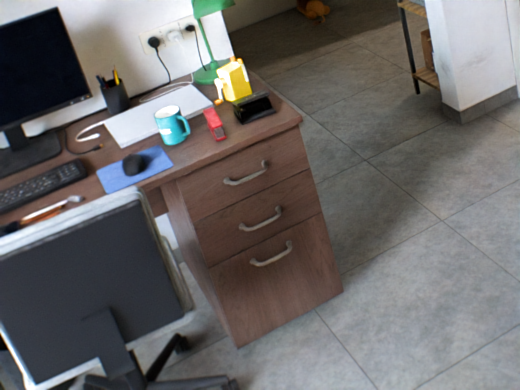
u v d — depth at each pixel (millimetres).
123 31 2759
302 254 2587
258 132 2364
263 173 2429
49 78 2498
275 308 2599
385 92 4066
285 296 2604
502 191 3091
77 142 2573
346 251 2965
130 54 2794
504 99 3680
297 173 2493
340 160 3561
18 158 2530
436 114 3748
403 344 2485
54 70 2497
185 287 2246
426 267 2787
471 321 2511
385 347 2490
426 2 3480
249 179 2359
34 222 2174
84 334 1969
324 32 4990
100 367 2688
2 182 2432
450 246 2861
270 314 2596
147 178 2258
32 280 1849
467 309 2561
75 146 2549
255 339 2597
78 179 2325
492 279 2661
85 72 2738
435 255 2835
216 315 2744
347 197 3285
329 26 5065
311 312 2708
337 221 3149
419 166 3378
